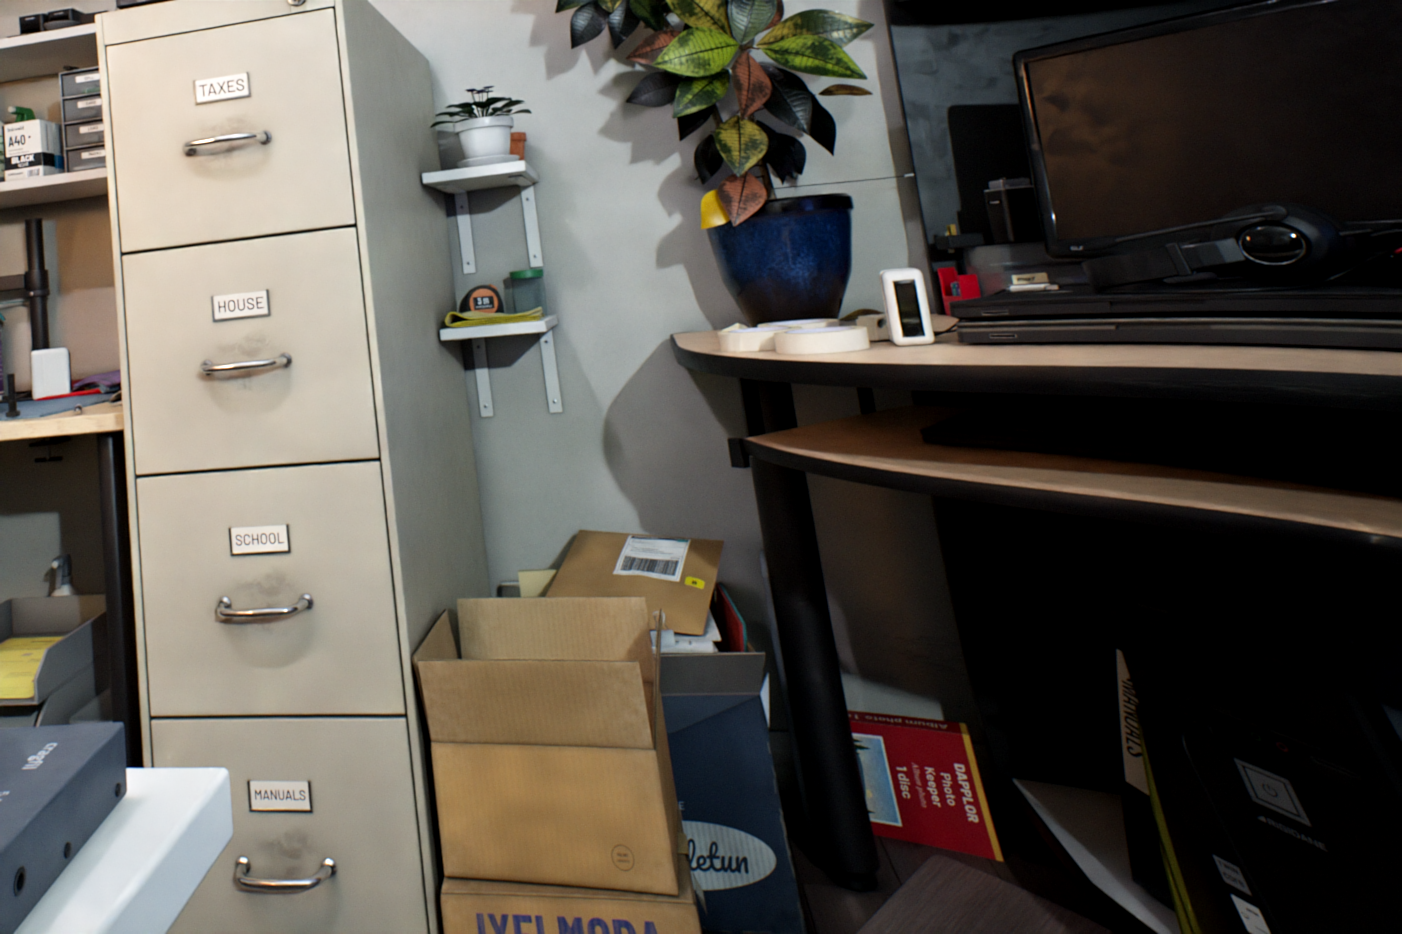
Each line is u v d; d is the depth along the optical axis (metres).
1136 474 1.119
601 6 1.907
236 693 1.440
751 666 1.534
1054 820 1.574
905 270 1.332
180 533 1.481
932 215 1.823
